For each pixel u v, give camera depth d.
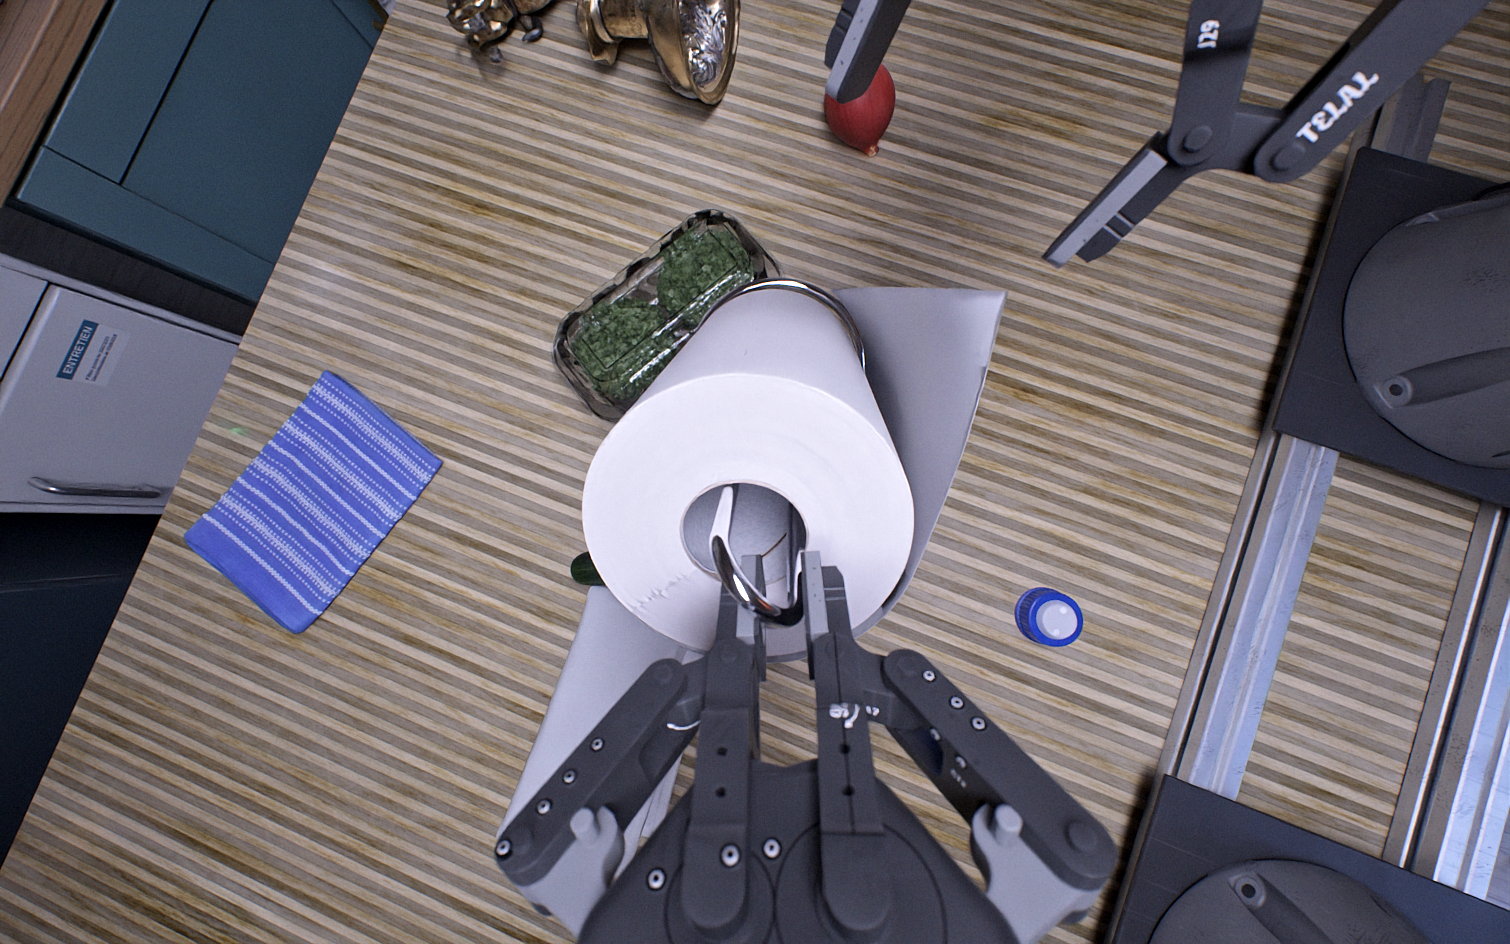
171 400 0.873
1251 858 0.458
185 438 0.913
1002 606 0.535
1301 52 0.570
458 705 0.562
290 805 0.564
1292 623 0.516
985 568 0.540
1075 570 0.534
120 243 0.646
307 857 0.557
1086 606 0.530
